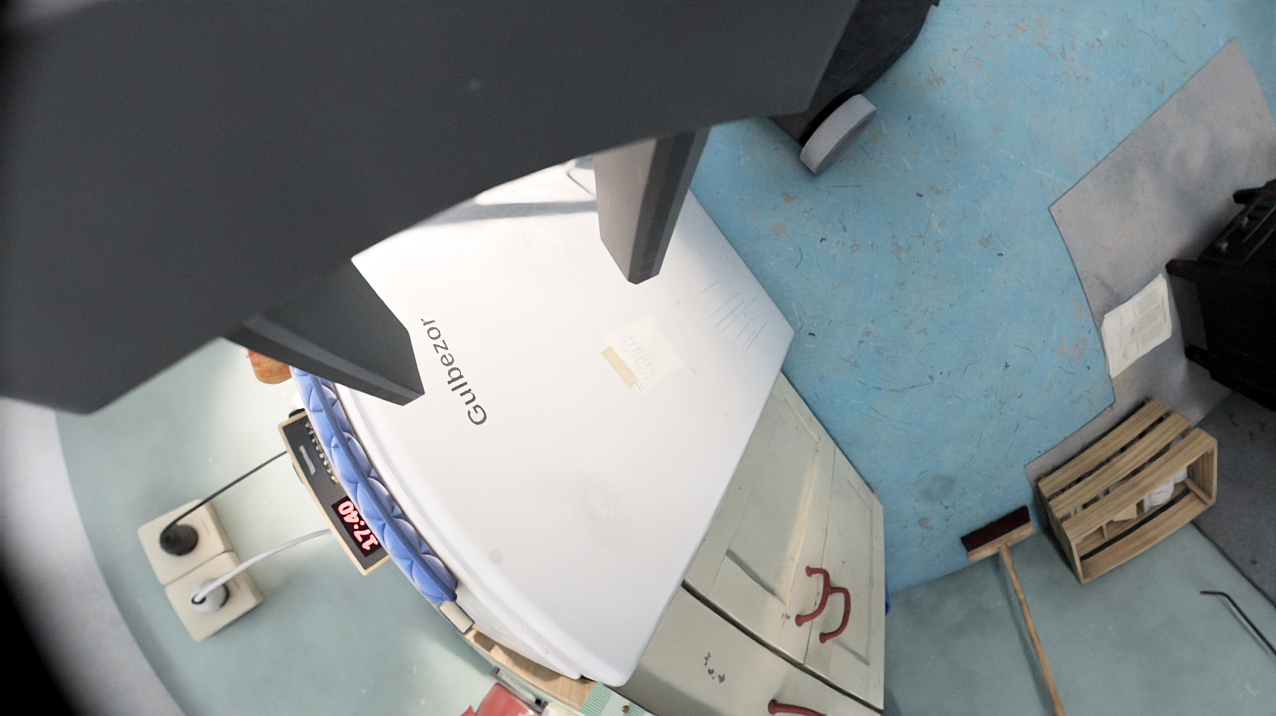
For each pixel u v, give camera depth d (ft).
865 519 2.446
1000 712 1.157
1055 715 0.858
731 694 0.715
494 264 0.905
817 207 2.731
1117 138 1.725
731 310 2.095
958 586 2.751
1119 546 1.575
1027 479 2.549
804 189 2.731
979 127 2.188
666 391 1.230
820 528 1.855
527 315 0.920
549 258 1.126
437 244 0.752
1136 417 1.900
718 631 0.907
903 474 2.957
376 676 0.534
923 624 2.569
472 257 0.844
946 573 3.031
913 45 2.191
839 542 1.901
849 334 2.861
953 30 2.042
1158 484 1.293
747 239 2.950
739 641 0.923
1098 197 1.909
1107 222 1.915
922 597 2.949
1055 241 2.149
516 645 0.556
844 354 2.907
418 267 0.670
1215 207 1.370
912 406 2.812
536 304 0.971
